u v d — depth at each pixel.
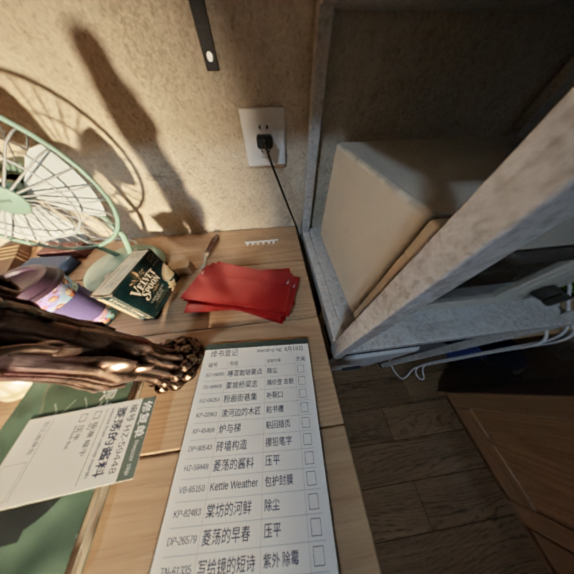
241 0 0.196
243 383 0.219
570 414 0.421
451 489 0.625
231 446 0.181
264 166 0.342
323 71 0.232
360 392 0.823
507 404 0.542
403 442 0.708
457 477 0.644
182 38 0.211
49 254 0.372
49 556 0.133
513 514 0.588
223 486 0.163
